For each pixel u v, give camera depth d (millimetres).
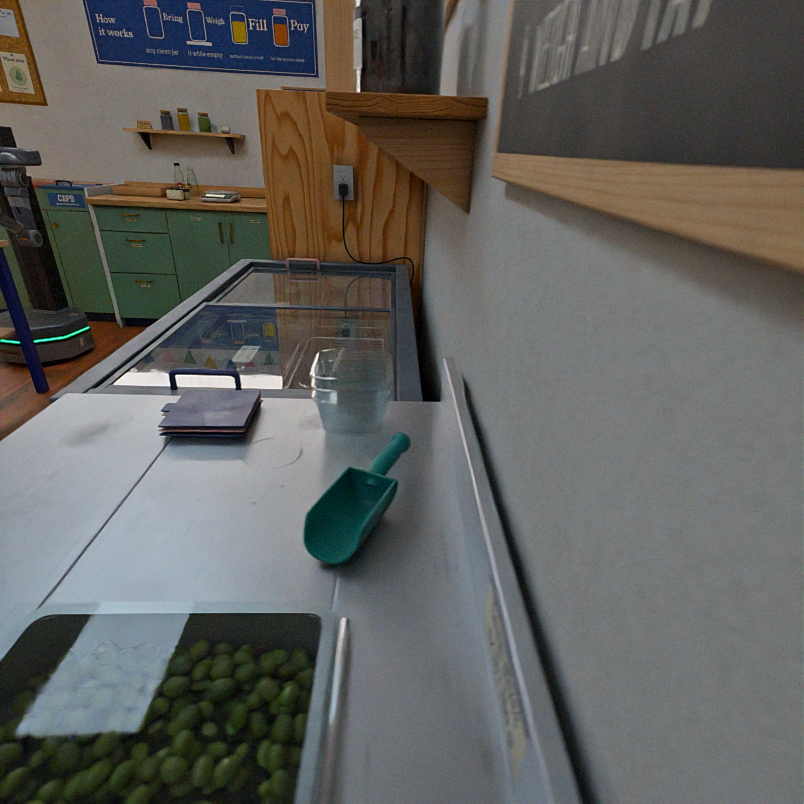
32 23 3470
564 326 372
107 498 625
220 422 751
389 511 618
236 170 3864
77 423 784
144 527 581
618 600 279
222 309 1430
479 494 515
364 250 2022
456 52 1102
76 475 665
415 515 613
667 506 232
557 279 391
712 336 203
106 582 509
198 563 534
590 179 283
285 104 1796
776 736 170
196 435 749
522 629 373
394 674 430
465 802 351
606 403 298
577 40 310
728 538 192
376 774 363
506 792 357
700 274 212
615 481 284
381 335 1282
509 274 550
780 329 169
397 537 578
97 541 559
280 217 1962
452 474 693
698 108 185
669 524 230
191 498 629
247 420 762
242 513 607
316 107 1801
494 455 604
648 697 247
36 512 600
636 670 259
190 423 745
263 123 1821
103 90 3633
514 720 348
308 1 3416
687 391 219
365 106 702
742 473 185
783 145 145
